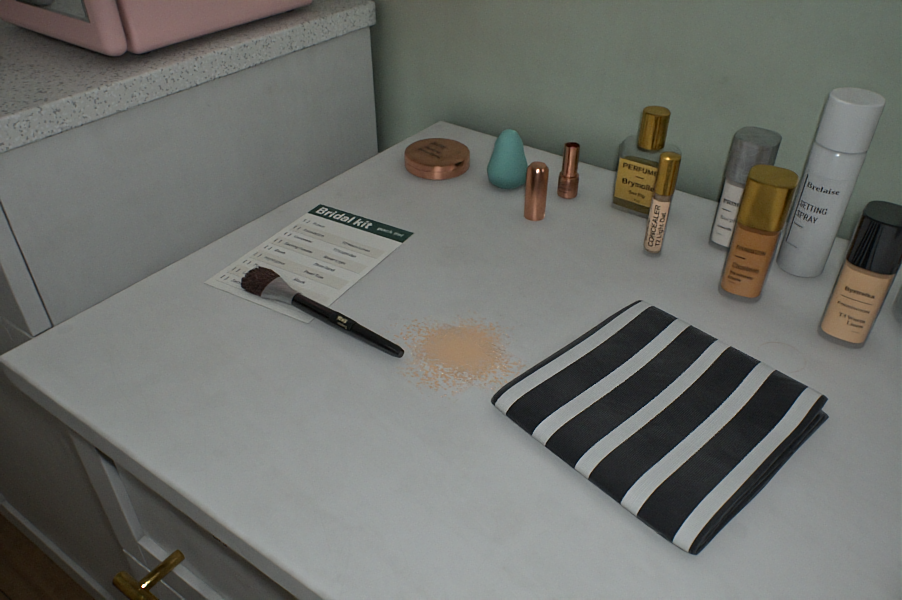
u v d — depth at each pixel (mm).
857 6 561
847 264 496
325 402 466
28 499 1051
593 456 418
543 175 632
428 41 814
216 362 495
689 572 370
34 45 667
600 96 725
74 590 1188
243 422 450
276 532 386
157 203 677
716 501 393
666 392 467
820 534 390
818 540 387
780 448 425
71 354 499
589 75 720
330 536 384
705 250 622
